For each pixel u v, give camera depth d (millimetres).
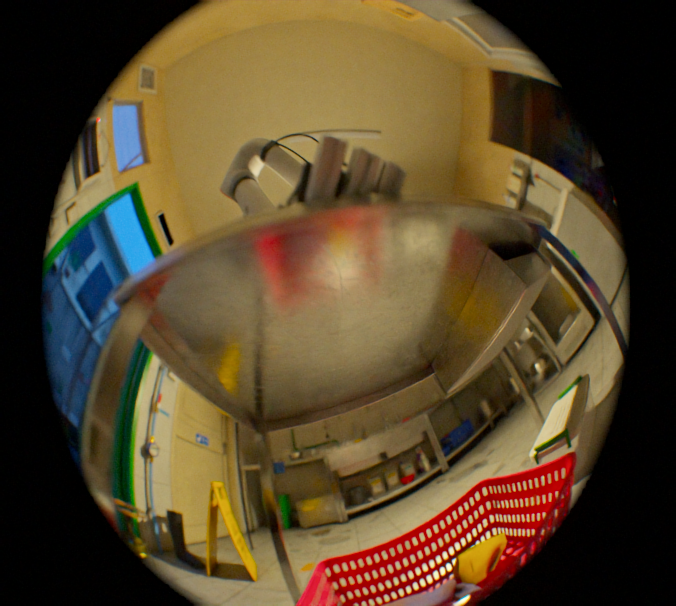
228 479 1303
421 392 2698
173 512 346
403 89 1270
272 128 1365
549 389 750
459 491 732
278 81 1025
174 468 692
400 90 1280
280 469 1538
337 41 784
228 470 1378
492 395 2135
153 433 582
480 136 1373
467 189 2043
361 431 2400
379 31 670
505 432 1053
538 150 1629
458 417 2273
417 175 2096
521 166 976
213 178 1465
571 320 614
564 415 135
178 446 868
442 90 1229
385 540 586
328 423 2517
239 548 356
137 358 749
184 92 645
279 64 883
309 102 1277
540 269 278
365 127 1582
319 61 954
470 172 1855
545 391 821
